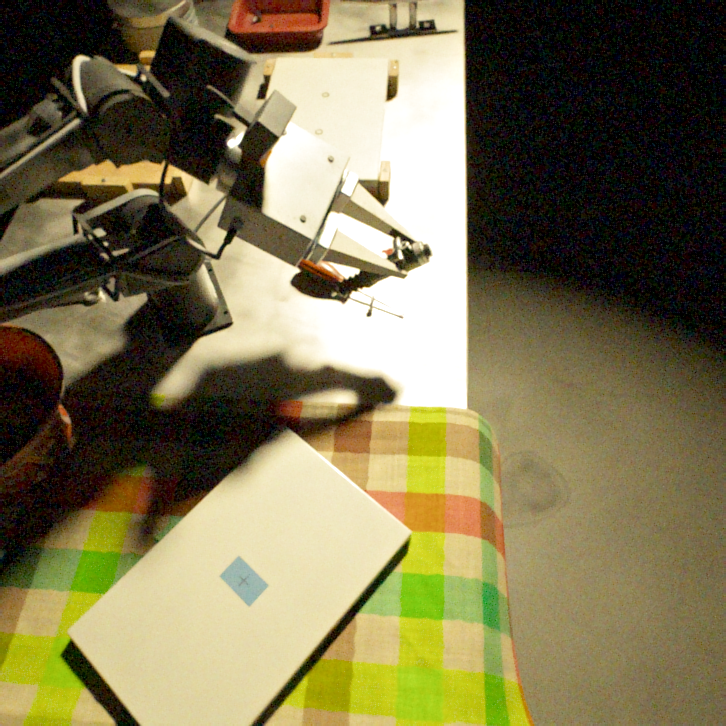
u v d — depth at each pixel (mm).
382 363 667
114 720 496
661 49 2172
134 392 661
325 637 514
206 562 547
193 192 821
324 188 566
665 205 1776
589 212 1774
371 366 666
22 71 2113
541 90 2080
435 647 513
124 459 619
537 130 1973
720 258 1665
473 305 1618
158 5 944
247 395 653
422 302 708
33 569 564
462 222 772
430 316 697
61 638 532
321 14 1021
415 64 951
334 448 615
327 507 568
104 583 555
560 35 2243
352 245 578
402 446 611
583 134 1953
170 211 603
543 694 1141
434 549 556
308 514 566
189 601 530
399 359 669
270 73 901
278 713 495
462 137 856
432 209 786
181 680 498
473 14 2339
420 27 993
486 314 1601
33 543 576
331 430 626
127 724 495
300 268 719
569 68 2137
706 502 1316
